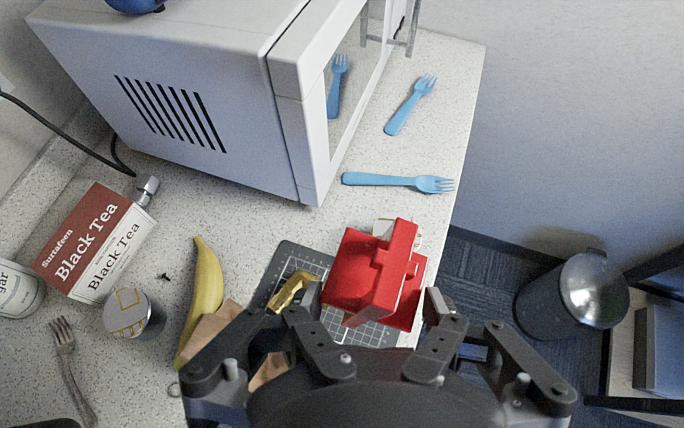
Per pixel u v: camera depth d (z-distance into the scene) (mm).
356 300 193
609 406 963
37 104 431
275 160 389
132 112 405
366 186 496
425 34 664
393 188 494
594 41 556
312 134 333
